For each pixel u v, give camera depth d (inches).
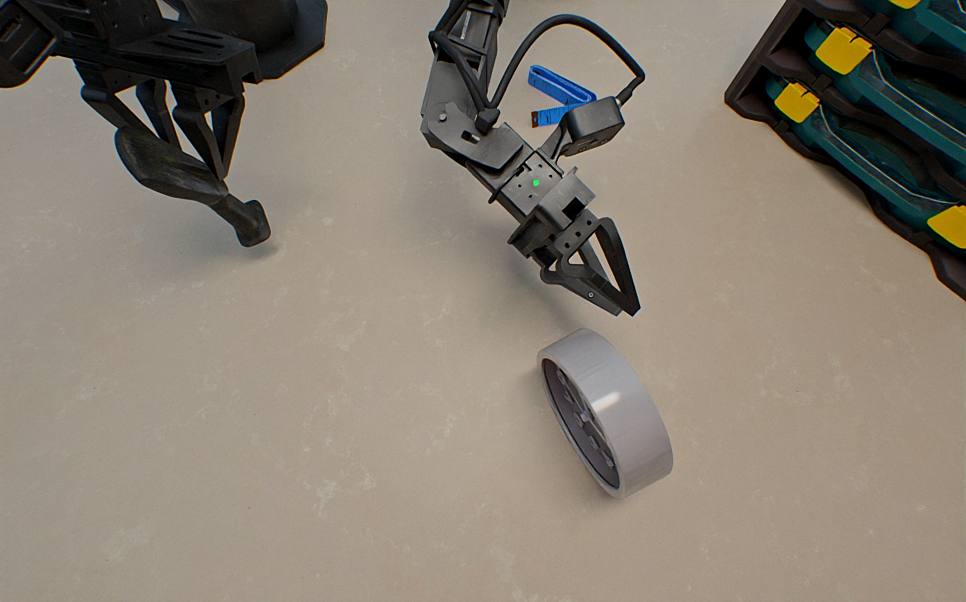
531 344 18.20
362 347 18.03
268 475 16.08
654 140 22.56
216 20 22.28
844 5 17.90
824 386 17.69
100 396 17.12
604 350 13.20
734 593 14.90
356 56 24.61
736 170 21.88
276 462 16.26
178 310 18.54
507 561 15.13
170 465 16.18
